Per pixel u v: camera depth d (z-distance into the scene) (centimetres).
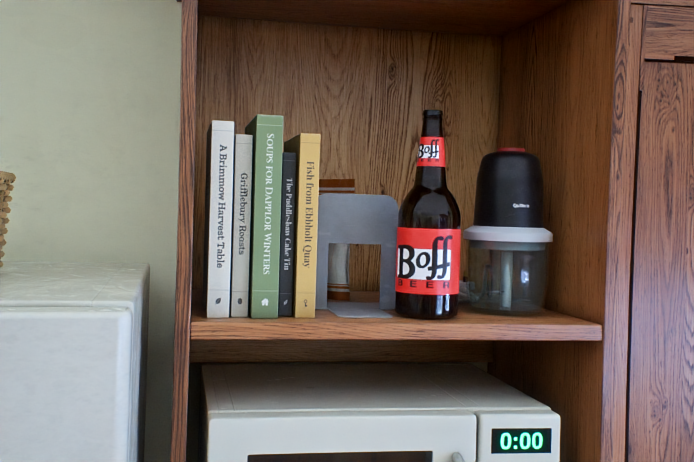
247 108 149.7
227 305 112.5
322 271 125.1
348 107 152.9
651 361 131.1
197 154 148.4
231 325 108.8
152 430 149.9
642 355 130.8
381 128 154.1
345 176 153.2
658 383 131.4
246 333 109.2
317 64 151.7
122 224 147.8
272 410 114.9
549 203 135.5
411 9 138.1
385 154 154.4
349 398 122.9
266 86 150.2
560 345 130.6
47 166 145.4
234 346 148.8
